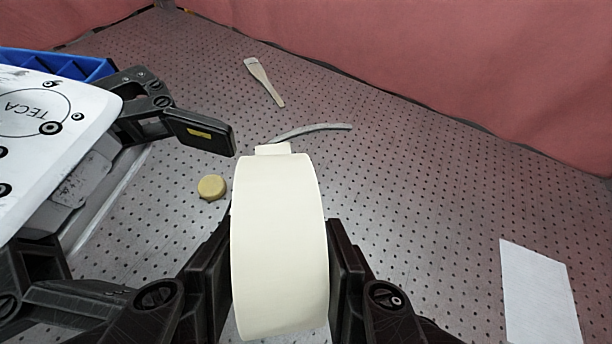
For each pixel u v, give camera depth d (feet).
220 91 2.197
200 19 2.872
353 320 0.189
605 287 1.519
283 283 0.241
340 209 1.647
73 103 0.356
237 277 0.233
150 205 1.535
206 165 1.772
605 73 1.529
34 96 0.344
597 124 1.777
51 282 0.265
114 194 0.432
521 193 1.872
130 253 1.367
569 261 1.594
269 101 2.185
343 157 1.904
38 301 0.252
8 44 2.026
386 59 2.187
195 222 1.502
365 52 2.246
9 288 0.258
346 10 2.061
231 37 2.717
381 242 1.544
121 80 0.455
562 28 1.505
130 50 2.409
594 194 1.937
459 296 1.407
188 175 1.682
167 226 1.472
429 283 1.431
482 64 1.827
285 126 2.031
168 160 1.735
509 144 2.169
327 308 0.261
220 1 2.623
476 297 1.412
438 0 1.685
